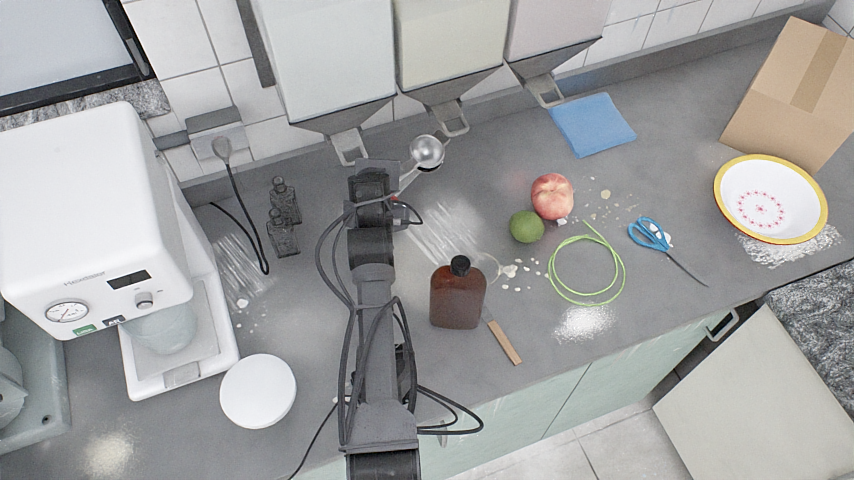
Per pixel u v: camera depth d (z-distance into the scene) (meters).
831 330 1.161
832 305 1.187
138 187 0.803
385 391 0.723
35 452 1.047
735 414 1.480
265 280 1.210
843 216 1.288
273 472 1.032
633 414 1.971
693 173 1.343
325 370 1.120
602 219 1.283
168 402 1.090
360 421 0.709
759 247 1.249
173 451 1.048
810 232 1.212
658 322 1.168
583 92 1.457
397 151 1.370
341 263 1.230
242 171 1.256
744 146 1.356
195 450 1.049
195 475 1.029
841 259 1.237
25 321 1.117
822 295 1.197
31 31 0.971
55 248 0.756
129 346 1.099
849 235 1.265
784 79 1.261
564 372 1.145
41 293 0.746
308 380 1.110
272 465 1.037
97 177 0.810
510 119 1.418
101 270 0.754
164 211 0.856
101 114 0.864
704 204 1.302
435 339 1.150
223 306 1.140
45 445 1.053
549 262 1.227
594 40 1.015
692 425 1.684
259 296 1.193
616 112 1.421
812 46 1.309
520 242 1.255
